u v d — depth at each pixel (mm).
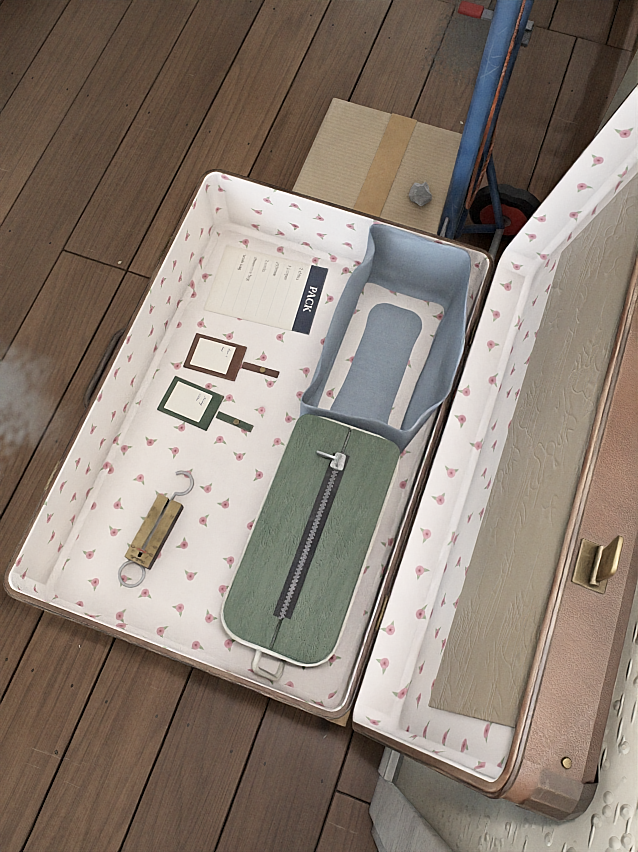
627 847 352
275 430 971
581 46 1835
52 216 1675
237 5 1879
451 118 1764
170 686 1347
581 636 413
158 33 1849
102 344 1571
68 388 1538
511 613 568
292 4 1880
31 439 1501
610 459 445
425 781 923
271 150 1733
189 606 897
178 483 948
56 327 1584
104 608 897
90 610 896
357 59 1822
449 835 706
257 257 1056
